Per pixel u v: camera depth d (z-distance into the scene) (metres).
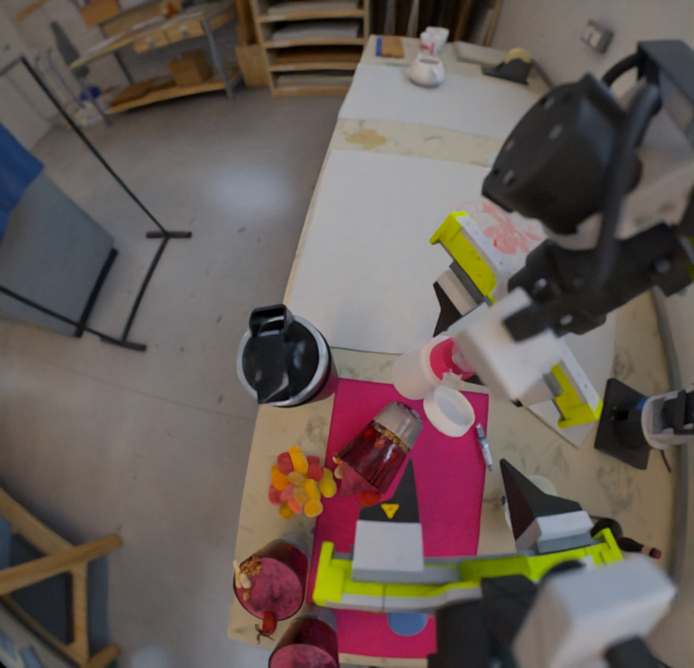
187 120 2.172
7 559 0.646
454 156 0.625
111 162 2.016
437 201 0.559
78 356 1.309
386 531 0.131
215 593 0.906
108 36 1.732
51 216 1.016
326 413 0.412
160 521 1.016
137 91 2.183
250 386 0.234
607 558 0.101
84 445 1.124
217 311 1.404
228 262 1.515
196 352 1.322
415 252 0.510
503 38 1.284
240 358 0.241
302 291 0.481
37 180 0.873
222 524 1.032
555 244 0.137
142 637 0.764
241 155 1.882
